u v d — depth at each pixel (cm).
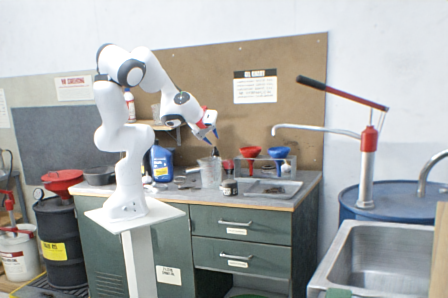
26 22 318.6
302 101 247.5
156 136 299.1
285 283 289.9
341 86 237.4
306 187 230.5
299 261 237.3
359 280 178.8
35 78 331.1
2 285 354.3
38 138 350.5
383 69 225.6
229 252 238.1
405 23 214.7
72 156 340.6
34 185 371.1
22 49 328.7
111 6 283.4
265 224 222.5
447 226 98.2
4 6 322.7
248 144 270.9
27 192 378.3
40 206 316.4
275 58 246.2
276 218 218.6
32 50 324.8
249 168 249.4
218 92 268.2
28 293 324.2
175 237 251.3
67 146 339.5
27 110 345.6
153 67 176.7
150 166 270.8
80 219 281.1
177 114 199.1
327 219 266.3
